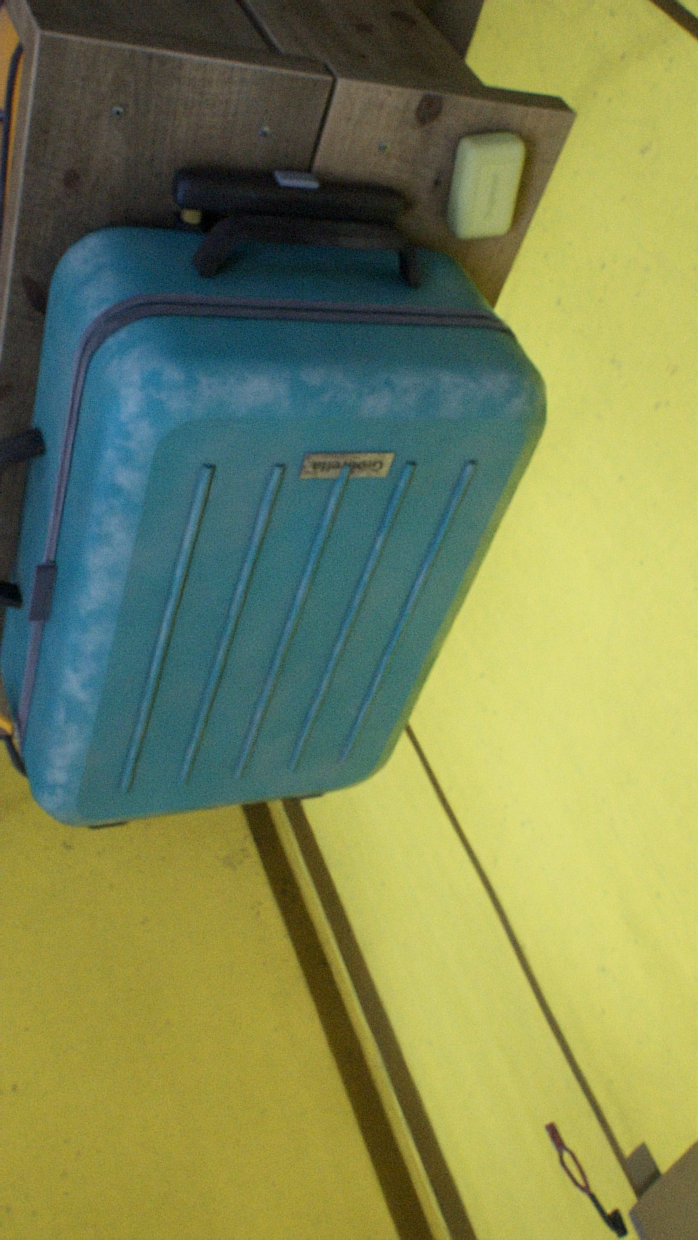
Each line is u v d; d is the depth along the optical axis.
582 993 1.265
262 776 1.167
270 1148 1.554
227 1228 1.473
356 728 1.160
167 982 1.670
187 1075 1.589
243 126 0.935
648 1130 1.188
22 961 1.631
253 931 1.757
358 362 0.883
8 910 1.676
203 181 0.921
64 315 0.906
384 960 1.642
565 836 1.276
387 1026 1.645
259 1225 1.486
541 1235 1.358
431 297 0.975
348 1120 1.605
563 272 1.233
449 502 0.984
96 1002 1.621
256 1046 1.641
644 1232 1.147
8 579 1.176
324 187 0.966
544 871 1.310
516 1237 1.400
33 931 1.665
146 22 0.982
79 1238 1.423
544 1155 1.344
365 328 0.915
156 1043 1.607
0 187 1.166
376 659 1.099
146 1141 1.516
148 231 0.927
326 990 1.725
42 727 1.056
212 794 1.160
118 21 0.967
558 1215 1.328
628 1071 1.208
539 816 1.313
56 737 1.044
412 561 1.020
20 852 1.743
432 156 1.010
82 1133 1.501
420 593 1.049
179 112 0.910
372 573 1.008
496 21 1.314
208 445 0.855
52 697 1.025
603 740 1.212
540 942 1.322
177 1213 1.470
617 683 1.187
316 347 0.878
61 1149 1.481
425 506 0.977
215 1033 1.638
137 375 0.824
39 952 1.647
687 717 1.106
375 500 0.952
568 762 1.264
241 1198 1.502
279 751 1.148
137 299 0.861
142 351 0.831
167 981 1.671
